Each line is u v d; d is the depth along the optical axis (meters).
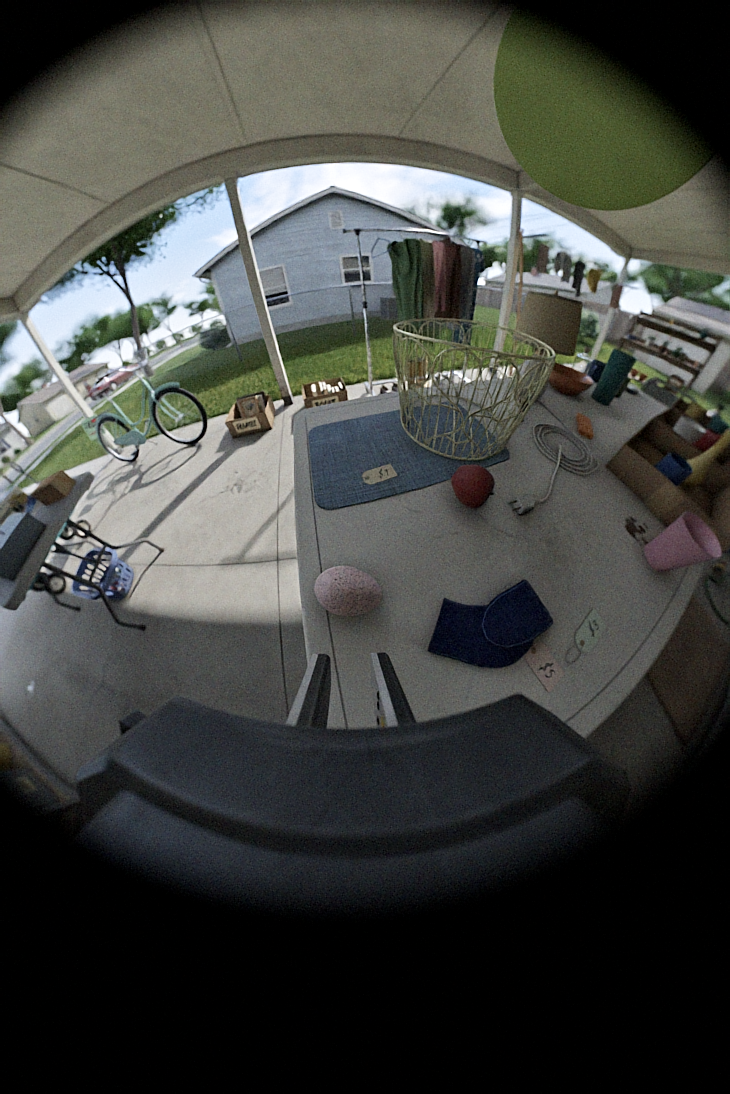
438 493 0.309
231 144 0.482
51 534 0.308
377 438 0.429
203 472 1.520
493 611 0.156
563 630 0.113
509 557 0.206
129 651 0.493
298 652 0.596
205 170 0.588
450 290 1.241
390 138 0.578
